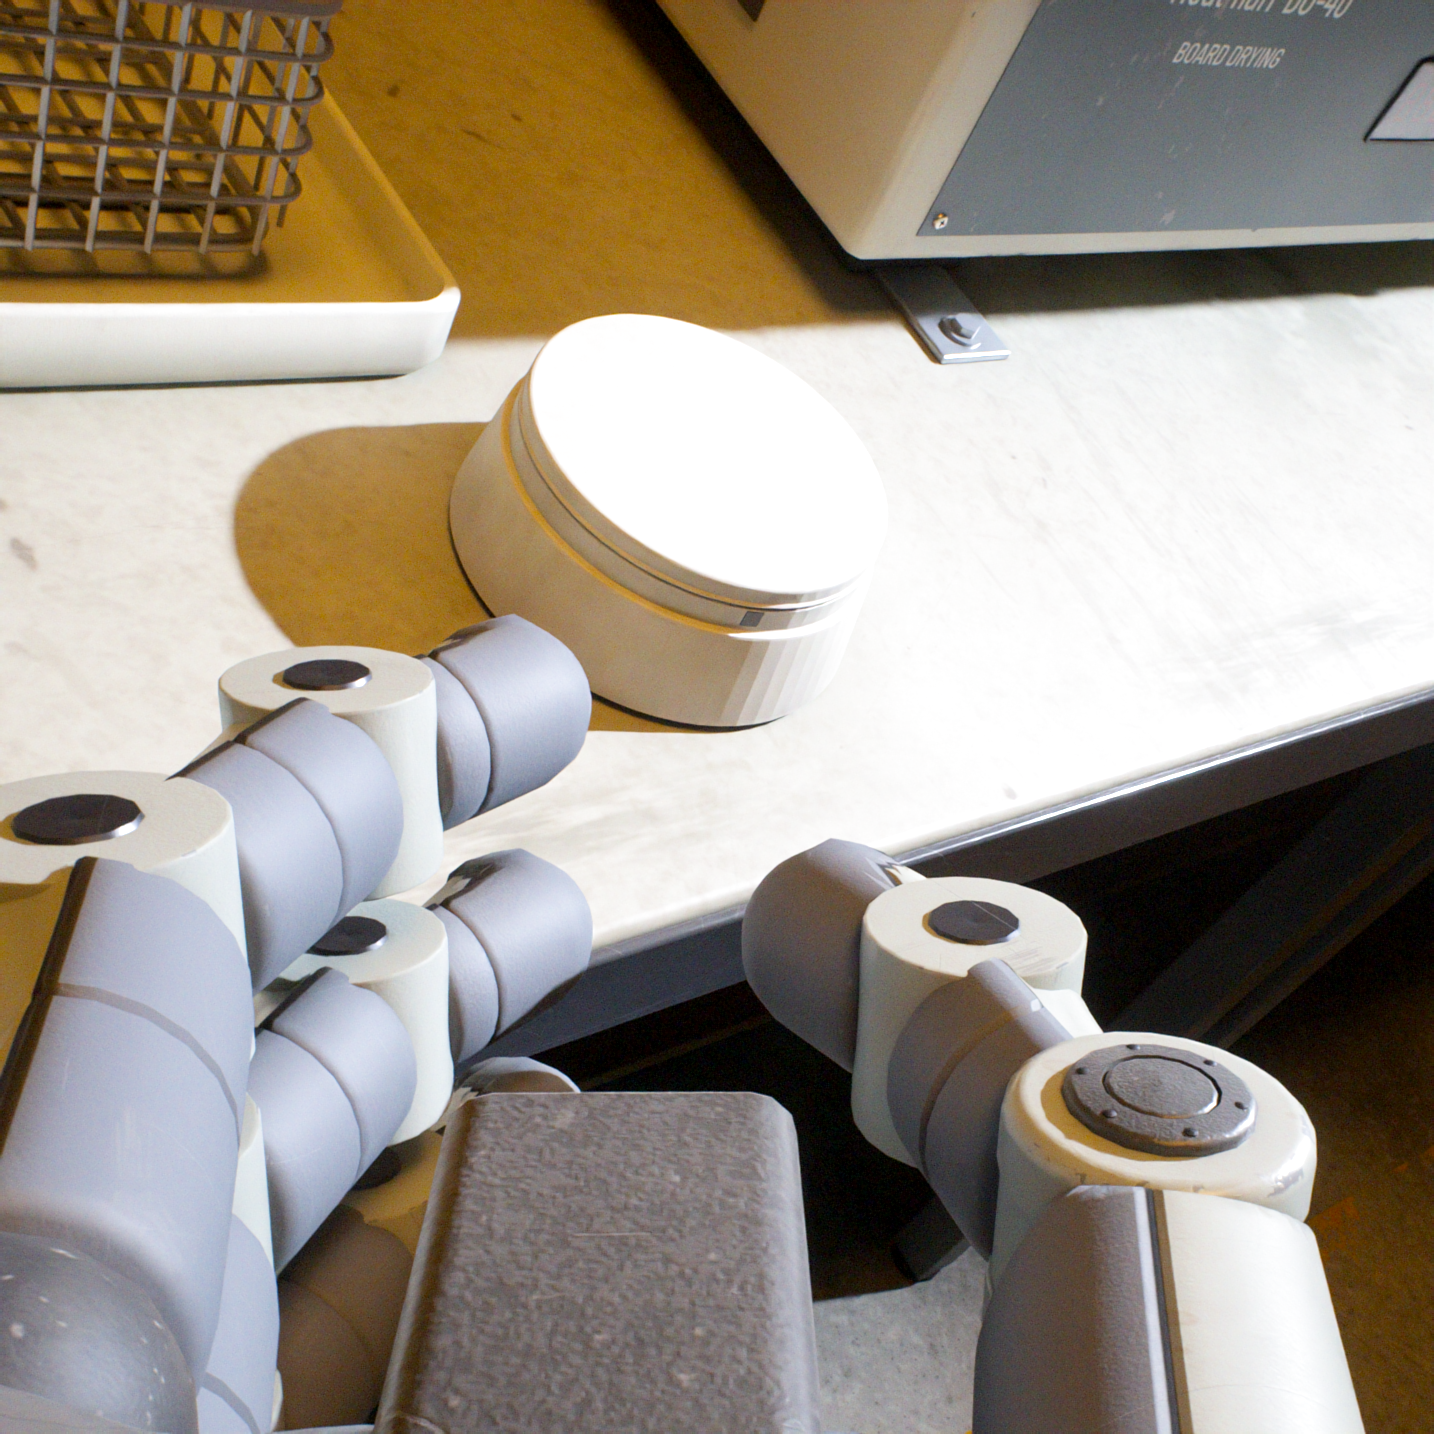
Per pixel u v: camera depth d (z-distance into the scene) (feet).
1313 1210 5.524
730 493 1.292
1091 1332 0.456
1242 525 1.846
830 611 1.314
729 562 1.244
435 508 1.342
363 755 0.577
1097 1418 0.428
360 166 1.445
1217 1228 0.491
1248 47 1.762
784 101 1.702
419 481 1.353
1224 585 1.761
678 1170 0.224
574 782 1.236
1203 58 1.735
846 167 1.660
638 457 1.271
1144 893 6.091
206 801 0.504
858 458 1.389
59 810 0.490
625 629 1.253
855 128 1.642
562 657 0.680
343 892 0.564
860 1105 0.684
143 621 1.162
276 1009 0.596
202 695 1.146
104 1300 0.324
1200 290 2.129
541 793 1.217
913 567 1.560
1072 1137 0.530
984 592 1.583
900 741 1.412
